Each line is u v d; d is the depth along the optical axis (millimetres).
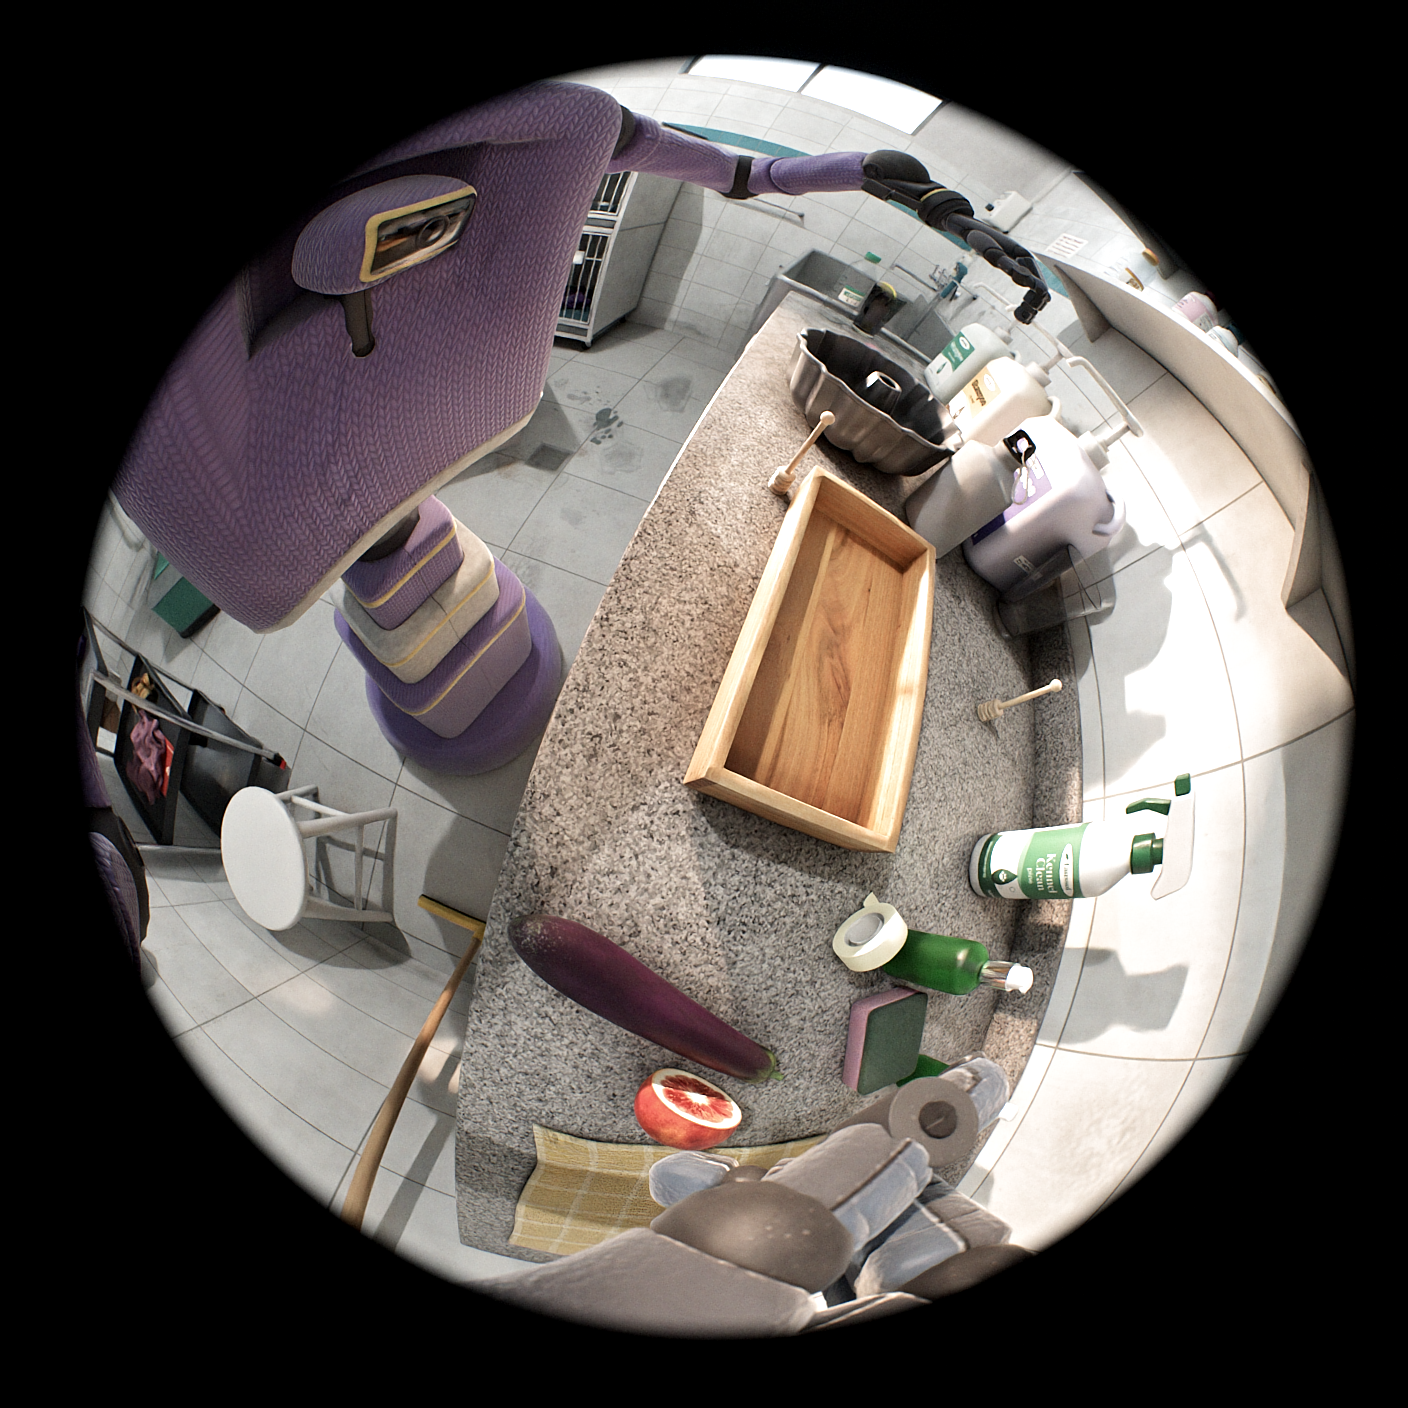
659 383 1664
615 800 267
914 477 508
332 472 180
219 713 591
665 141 119
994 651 454
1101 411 367
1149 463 286
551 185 96
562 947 186
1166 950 163
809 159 147
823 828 257
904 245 978
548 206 116
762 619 279
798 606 345
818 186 190
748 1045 214
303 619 889
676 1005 207
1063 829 269
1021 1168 120
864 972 287
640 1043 220
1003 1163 147
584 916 239
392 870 846
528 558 1222
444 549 511
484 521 1201
